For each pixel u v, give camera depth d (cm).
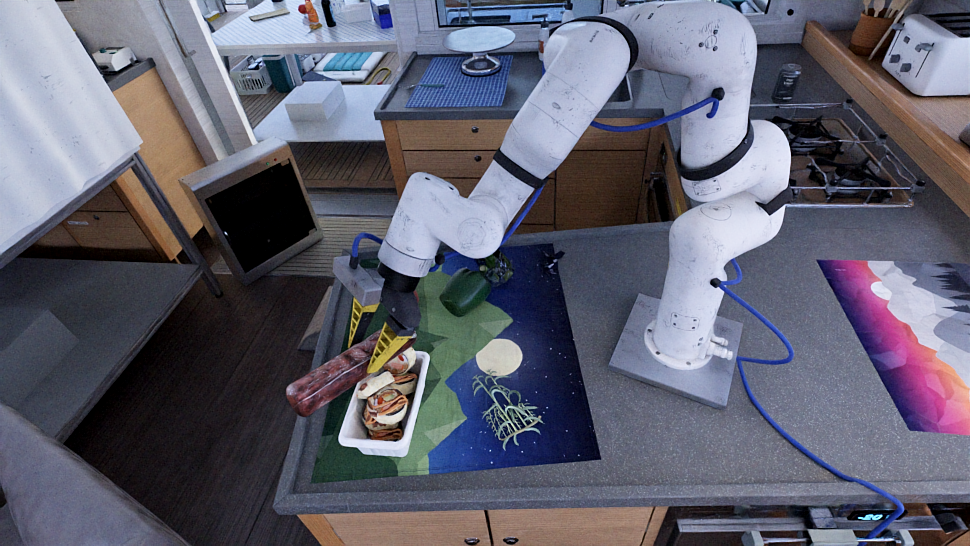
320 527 86.4
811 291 105.1
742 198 76.0
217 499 174.5
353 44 273.4
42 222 163.9
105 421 201.6
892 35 175.0
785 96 166.2
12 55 152.9
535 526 85.5
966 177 119.3
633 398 89.0
